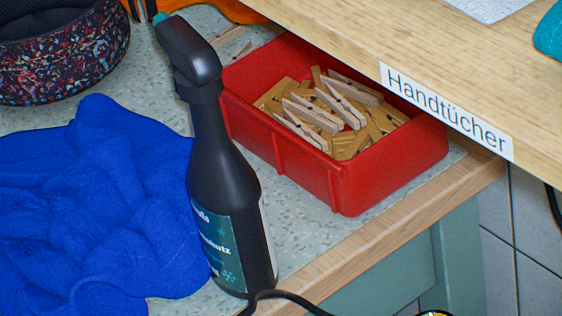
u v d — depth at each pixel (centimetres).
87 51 152.7
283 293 122.7
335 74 146.6
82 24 151.2
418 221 137.5
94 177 138.2
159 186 136.4
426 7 84.7
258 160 145.3
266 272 129.1
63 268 128.7
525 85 78.1
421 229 138.3
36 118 155.9
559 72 78.5
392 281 145.1
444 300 150.8
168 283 130.6
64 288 128.3
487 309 160.7
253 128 142.5
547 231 143.1
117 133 142.2
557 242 142.7
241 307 130.5
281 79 151.2
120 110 151.4
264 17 142.6
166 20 120.3
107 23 154.1
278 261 134.1
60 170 139.4
